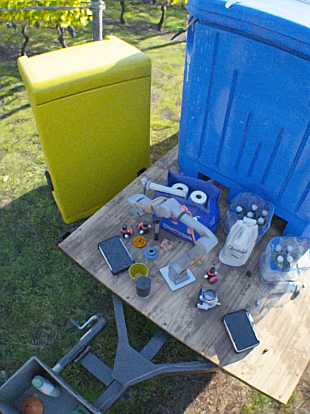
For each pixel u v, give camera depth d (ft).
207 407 5.299
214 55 4.502
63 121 6.124
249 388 5.549
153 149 10.659
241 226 5.016
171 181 6.063
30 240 7.987
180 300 5.083
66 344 6.140
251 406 5.233
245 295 5.144
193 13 4.184
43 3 12.190
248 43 3.954
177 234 5.916
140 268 5.369
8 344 5.997
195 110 5.487
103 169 7.681
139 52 6.317
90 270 5.413
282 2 4.776
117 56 6.134
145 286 4.795
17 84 14.023
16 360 5.764
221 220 6.266
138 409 5.265
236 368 4.253
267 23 3.514
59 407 3.716
